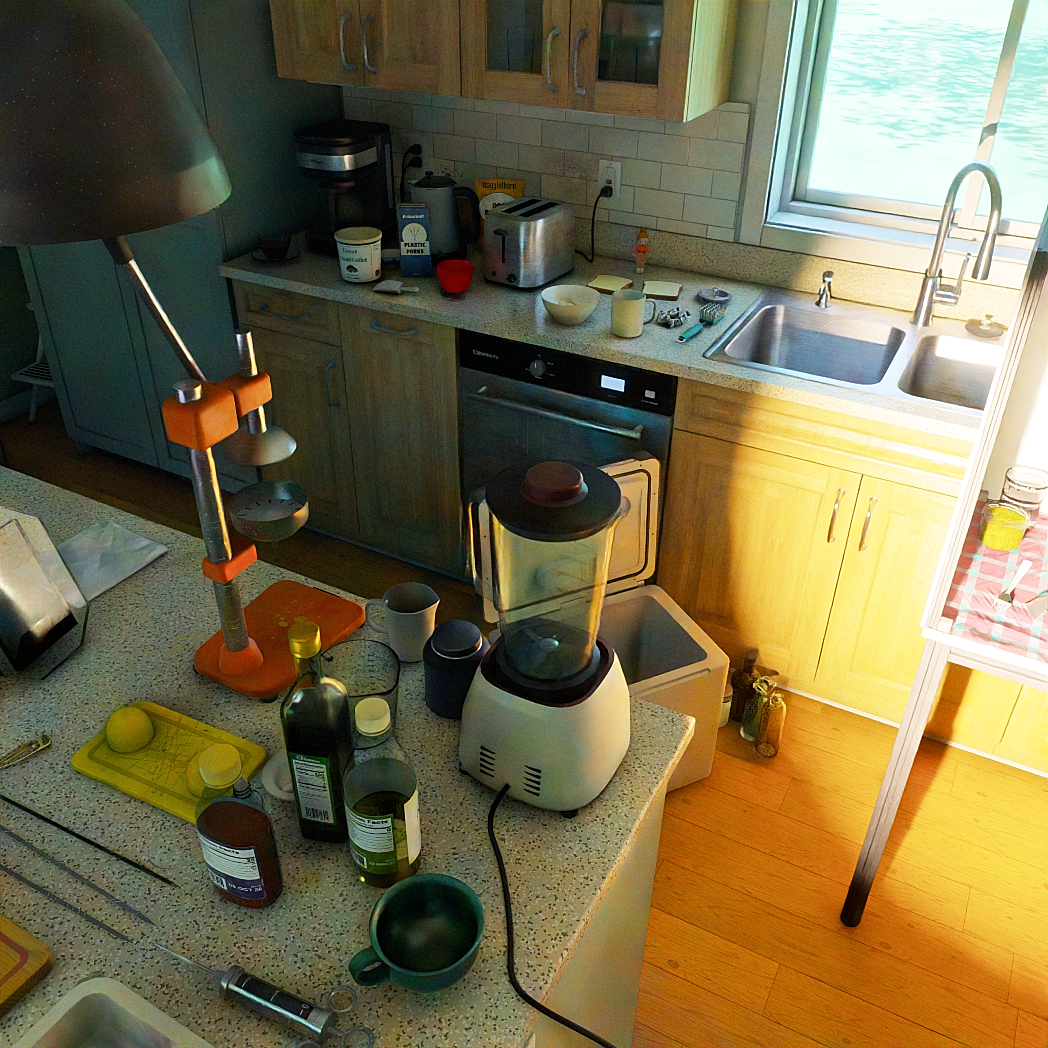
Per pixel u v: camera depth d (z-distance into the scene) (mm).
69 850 1102
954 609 1661
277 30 2694
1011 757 2440
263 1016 944
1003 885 2151
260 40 2716
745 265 2709
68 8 607
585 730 1109
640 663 2521
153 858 1095
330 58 2658
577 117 2743
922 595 2269
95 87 613
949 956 2006
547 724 1099
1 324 3812
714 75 2391
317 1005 954
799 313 2558
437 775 1204
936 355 2441
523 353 2475
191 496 3474
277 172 2919
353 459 2952
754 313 2519
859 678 2465
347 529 3221
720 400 2281
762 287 2692
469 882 1075
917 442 2097
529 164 2882
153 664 1368
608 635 2426
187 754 1211
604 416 2454
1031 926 2065
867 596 2341
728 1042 1851
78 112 608
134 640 1410
